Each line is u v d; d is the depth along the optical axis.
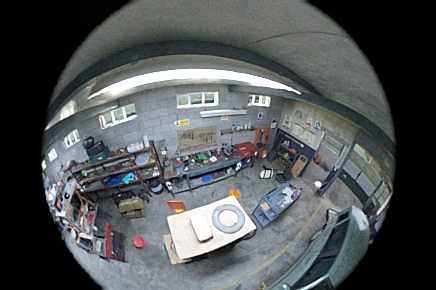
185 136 2.702
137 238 1.532
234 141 3.566
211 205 1.193
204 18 0.137
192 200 2.816
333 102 0.661
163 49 0.258
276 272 1.133
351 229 0.468
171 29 0.168
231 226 0.969
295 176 3.542
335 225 0.964
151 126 2.175
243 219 1.030
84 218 0.763
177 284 0.938
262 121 3.624
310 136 2.918
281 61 0.441
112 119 1.638
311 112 2.630
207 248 0.778
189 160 2.856
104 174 1.708
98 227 0.897
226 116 2.917
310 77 0.527
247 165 3.863
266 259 1.474
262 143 3.914
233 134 3.386
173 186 2.892
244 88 2.029
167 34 0.194
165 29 0.157
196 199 2.854
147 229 1.908
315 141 2.773
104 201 2.103
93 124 1.299
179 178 2.880
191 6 0.071
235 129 3.185
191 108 2.388
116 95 1.059
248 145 3.559
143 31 0.120
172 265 1.319
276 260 1.398
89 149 1.241
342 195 2.413
